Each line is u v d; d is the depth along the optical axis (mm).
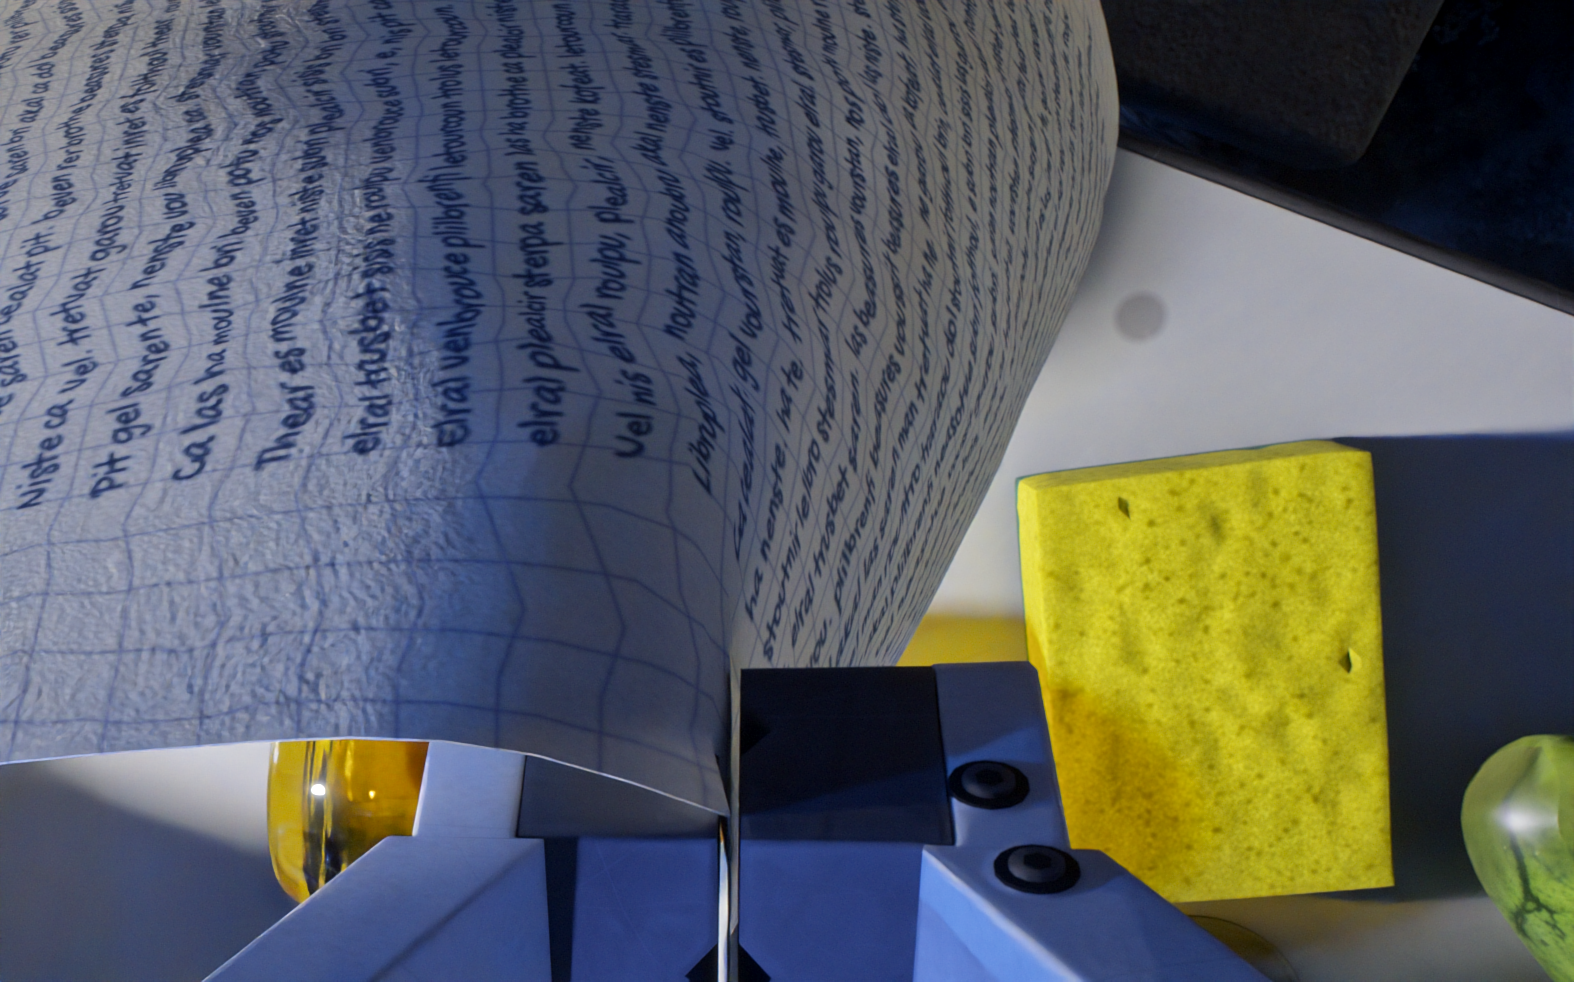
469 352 130
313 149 161
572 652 110
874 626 164
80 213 162
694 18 187
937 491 178
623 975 111
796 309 150
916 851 102
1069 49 260
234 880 590
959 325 182
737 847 128
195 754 585
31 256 157
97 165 169
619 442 122
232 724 110
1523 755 487
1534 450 500
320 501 121
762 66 180
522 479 119
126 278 149
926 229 183
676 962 109
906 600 176
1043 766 105
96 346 143
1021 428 523
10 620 121
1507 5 1138
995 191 207
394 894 104
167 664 114
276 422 128
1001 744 106
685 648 112
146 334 142
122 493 127
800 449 141
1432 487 507
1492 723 515
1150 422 517
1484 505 505
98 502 127
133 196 162
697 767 107
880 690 112
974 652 536
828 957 107
